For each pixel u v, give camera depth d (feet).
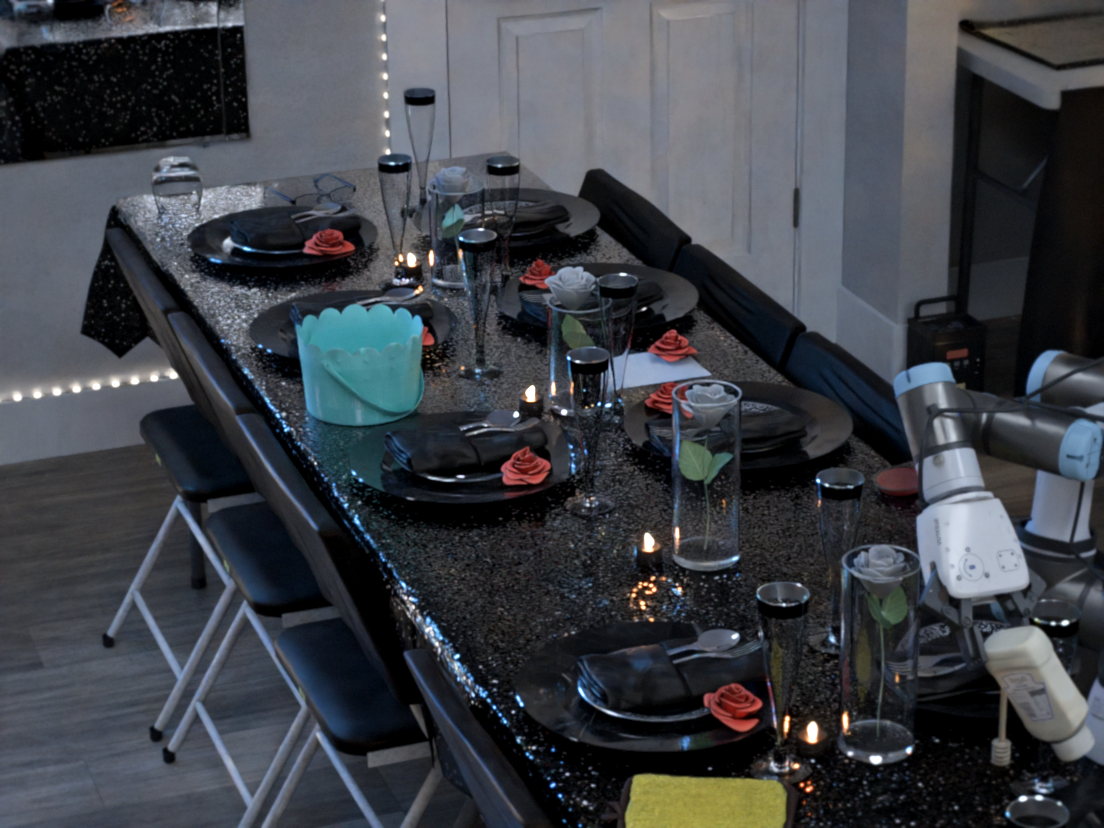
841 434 13.193
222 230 16.202
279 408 13.762
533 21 19.713
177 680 16.392
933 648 10.991
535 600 11.741
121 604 17.343
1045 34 20.190
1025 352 19.694
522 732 10.673
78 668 16.551
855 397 13.683
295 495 12.449
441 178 15.216
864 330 20.853
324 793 15.147
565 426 13.498
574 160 20.165
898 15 19.683
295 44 19.122
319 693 13.087
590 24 19.867
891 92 19.962
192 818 14.919
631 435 13.210
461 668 11.204
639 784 10.231
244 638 16.886
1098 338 19.734
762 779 10.264
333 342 13.922
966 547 9.396
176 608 17.280
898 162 20.017
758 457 13.071
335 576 12.328
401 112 19.499
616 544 12.244
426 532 12.387
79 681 16.397
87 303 17.199
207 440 15.953
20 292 19.063
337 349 13.361
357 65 19.330
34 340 19.218
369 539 12.340
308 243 15.807
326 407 13.546
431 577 11.957
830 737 10.607
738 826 9.926
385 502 12.693
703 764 10.431
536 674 10.991
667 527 12.400
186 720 15.421
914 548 12.160
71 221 19.012
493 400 13.824
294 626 13.740
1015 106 21.265
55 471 19.294
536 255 15.857
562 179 20.185
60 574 17.757
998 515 9.496
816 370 14.054
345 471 13.026
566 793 10.240
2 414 19.276
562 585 11.869
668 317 14.701
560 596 11.772
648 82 20.144
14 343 19.176
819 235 20.999
